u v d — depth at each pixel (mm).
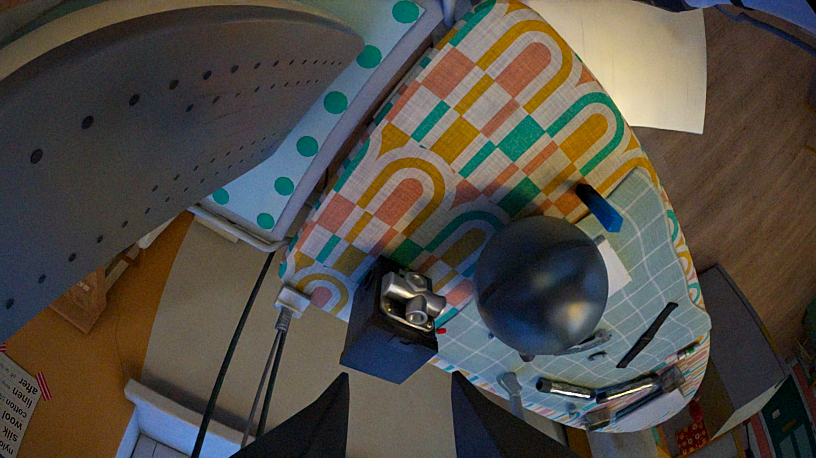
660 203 237
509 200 266
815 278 981
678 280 301
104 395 410
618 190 239
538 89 192
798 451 1257
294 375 717
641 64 204
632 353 405
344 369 824
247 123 121
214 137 103
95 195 57
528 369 446
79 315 425
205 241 749
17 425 249
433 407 954
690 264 284
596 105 190
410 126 227
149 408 447
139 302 548
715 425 992
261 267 831
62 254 56
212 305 672
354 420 751
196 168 111
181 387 527
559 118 206
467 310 365
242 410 588
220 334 648
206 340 617
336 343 857
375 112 978
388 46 192
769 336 778
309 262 332
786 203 757
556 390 452
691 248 1184
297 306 368
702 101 202
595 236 278
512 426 82
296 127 243
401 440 803
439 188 265
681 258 280
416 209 281
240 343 670
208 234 767
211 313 659
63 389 353
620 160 219
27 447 249
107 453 362
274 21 65
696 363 435
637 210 249
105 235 76
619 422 548
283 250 922
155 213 104
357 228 299
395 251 316
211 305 670
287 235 970
